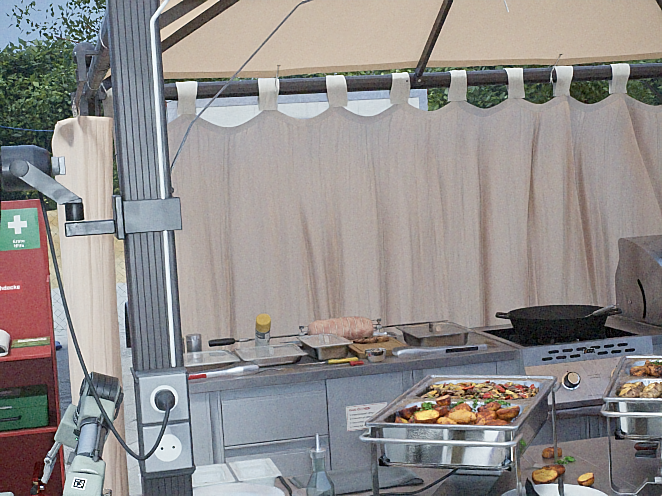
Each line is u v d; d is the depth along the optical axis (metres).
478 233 5.453
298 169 5.165
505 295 5.492
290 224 5.170
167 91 4.944
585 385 4.563
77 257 4.076
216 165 5.163
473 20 4.904
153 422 2.018
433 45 4.967
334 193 5.228
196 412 4.309
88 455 2.083
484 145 5.454
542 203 5.478
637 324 5.044
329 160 5.215
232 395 4.360
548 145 5.466
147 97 2.031
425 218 5.336
